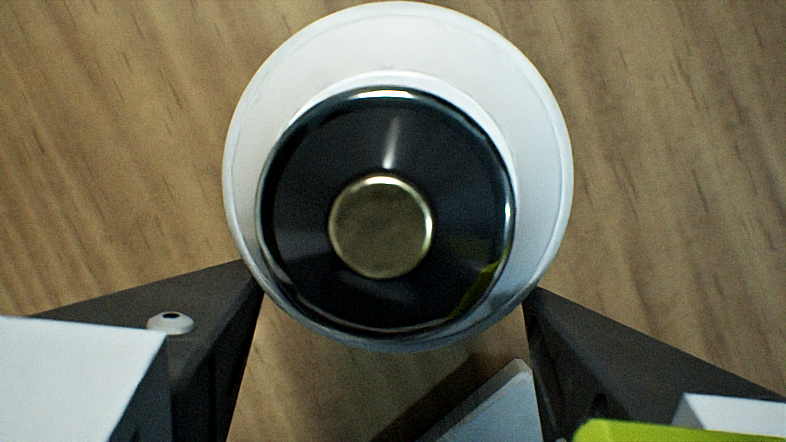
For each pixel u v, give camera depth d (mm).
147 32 188
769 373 196
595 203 190
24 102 192
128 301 88
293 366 202
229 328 89
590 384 86
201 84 189
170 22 187
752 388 84
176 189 194
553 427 99
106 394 51
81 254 199
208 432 86
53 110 192
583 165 189
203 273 107
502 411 186
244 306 99
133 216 196
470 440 188
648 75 184
